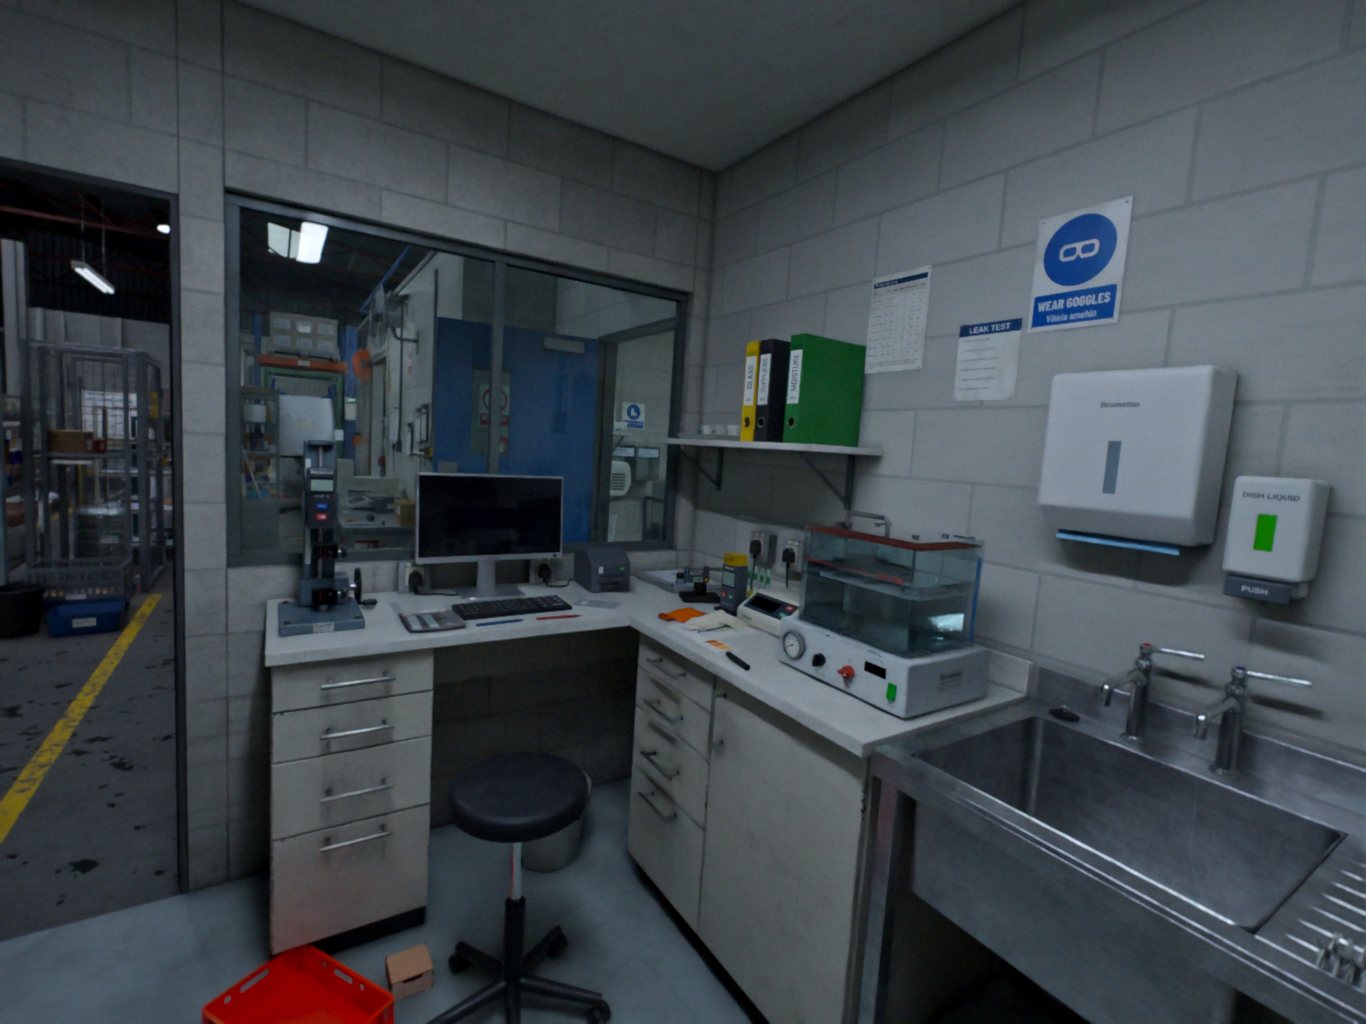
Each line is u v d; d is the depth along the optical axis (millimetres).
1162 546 1250
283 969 1636
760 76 1940
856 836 1271
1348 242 1088
